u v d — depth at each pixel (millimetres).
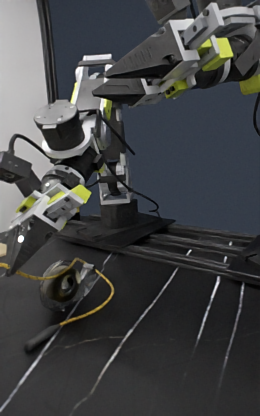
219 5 339
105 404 282
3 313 448
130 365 325
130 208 760
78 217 976
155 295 474
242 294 460
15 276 574
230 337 361
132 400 283
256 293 460
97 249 700
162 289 491
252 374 302
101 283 526
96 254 668
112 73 254
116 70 254
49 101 1018
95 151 471
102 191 743
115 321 409
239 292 467
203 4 349
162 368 318
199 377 302
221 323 391
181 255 581
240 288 479
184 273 545
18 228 367
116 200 742
